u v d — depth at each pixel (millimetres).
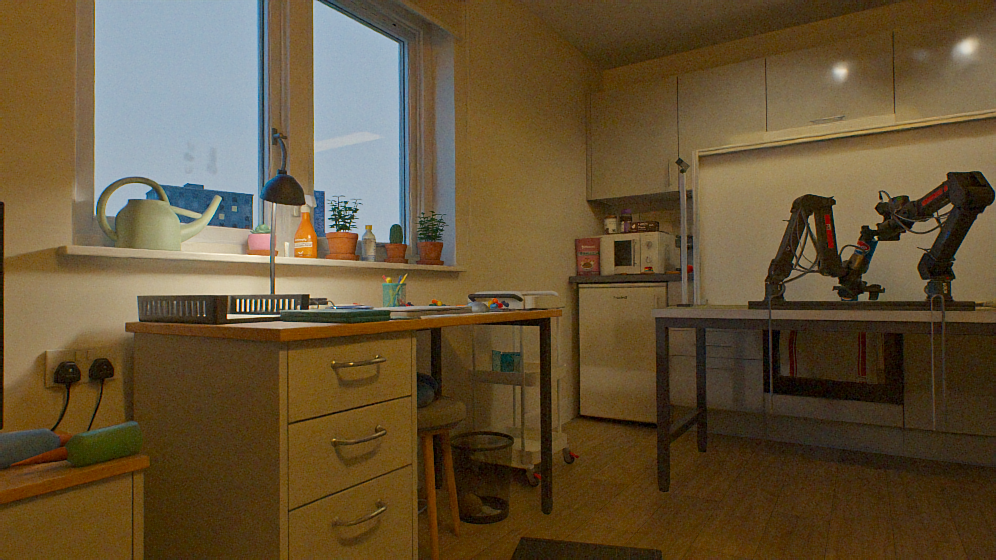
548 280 3370
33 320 1279
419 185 2635
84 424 1359
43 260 1296
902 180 2437
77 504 991
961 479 2389
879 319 1884
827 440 2897
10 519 913
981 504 2111
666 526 1941
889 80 2937
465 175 2682
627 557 1637
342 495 1225
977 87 2747
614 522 1978
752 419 3089
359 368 1272
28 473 980
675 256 3842
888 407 2707
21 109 1267
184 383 1280
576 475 2487
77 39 1492
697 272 2865
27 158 1274
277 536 1097
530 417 3127
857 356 2677
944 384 1754
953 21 2798
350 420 1247
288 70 2025
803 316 2004
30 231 1277
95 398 1379
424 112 2646
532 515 2047
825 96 3092
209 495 1223
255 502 1136
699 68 3776
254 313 1561
